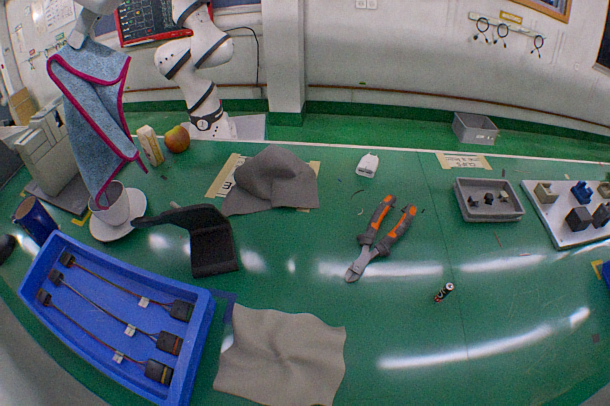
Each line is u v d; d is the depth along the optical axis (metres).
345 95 2.372
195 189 0.507
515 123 2.321
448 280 0.344
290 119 2.251
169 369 0.201
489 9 1.702
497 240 0.397
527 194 0.485
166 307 0.279
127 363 0.194
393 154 0.622
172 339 0.237
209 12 1.847
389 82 2.253
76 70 0.171
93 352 0.185
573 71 1.828
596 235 0.339
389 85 2.270
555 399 0.126
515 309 0.279
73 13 1.781
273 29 1.791
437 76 2.161
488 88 2.153
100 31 2.057
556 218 0.403
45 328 0.175
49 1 1.595
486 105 2.264
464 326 0.276
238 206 0.466
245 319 0.280
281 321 0.280
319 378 0.224
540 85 2.021
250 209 0.469
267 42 1.857
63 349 0.165
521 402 0.149
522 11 1.632
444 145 2.084
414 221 0.450
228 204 0.466
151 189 0.498
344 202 0.492
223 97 2.470
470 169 0.574
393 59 2.118
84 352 0.158
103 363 0.169
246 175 0.481
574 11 1.448
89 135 0.216
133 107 2.589
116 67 0.213
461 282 0.338
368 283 0.351
